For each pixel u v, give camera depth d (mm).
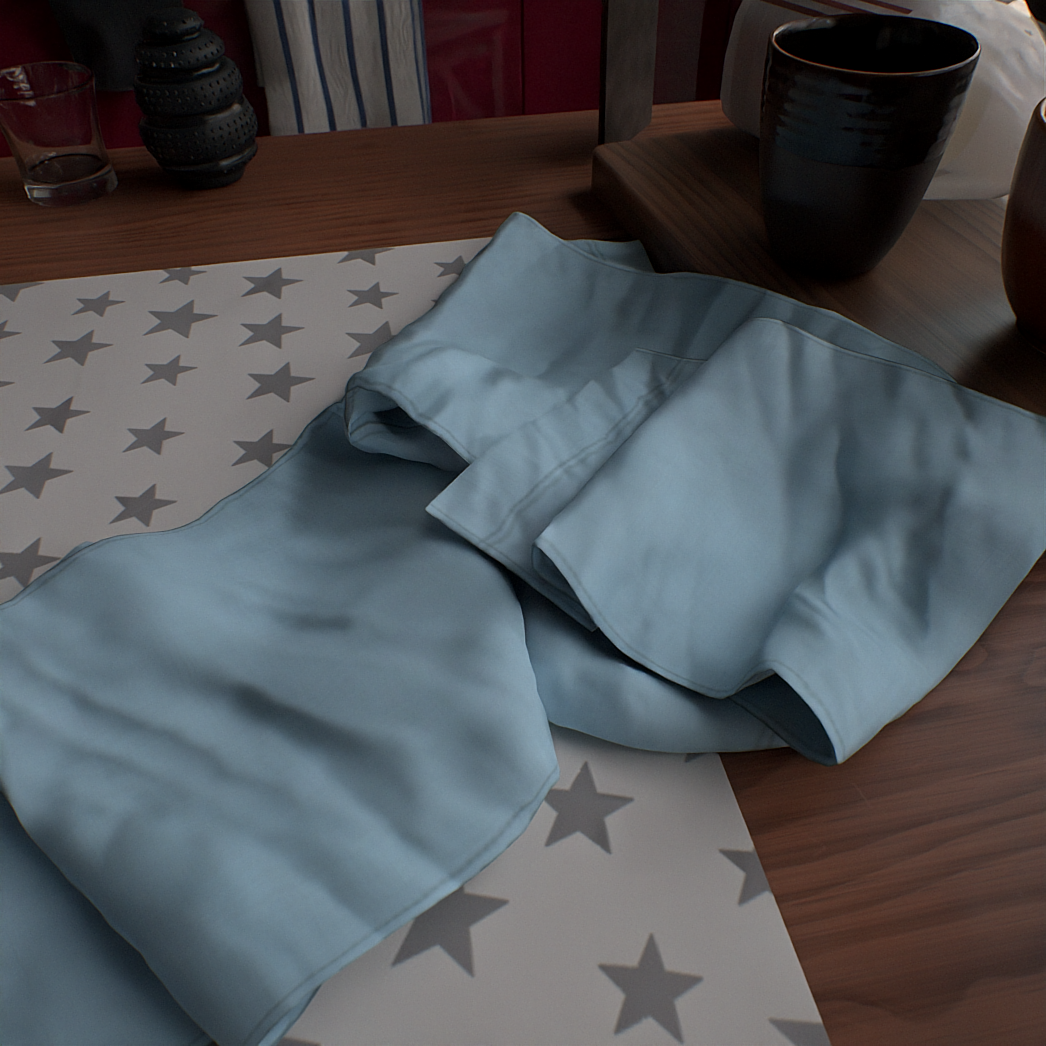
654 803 254
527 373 391
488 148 587
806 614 269
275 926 208
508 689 253
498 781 240
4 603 293
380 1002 217
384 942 227
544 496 303
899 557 292
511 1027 213
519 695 252
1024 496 291
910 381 334
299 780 243
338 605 287
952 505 294
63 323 437
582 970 222
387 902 215
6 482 354
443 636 268
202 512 340
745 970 221
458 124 616
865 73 339
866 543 295
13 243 498
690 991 218
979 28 421
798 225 393
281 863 222
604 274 451
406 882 220
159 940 210
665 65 1340
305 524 330
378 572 293
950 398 326
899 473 309
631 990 218
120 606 286
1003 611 303
